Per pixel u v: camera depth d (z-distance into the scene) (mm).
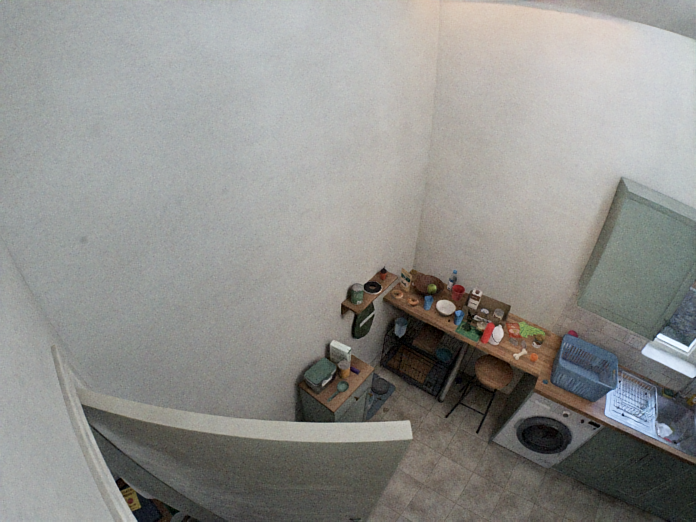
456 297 2315
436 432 2289
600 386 1366
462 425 2317
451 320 2172
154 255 865
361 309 1857
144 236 817
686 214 910
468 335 2040
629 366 1589
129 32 547
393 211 2006
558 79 1318
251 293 1269
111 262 756
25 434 221
